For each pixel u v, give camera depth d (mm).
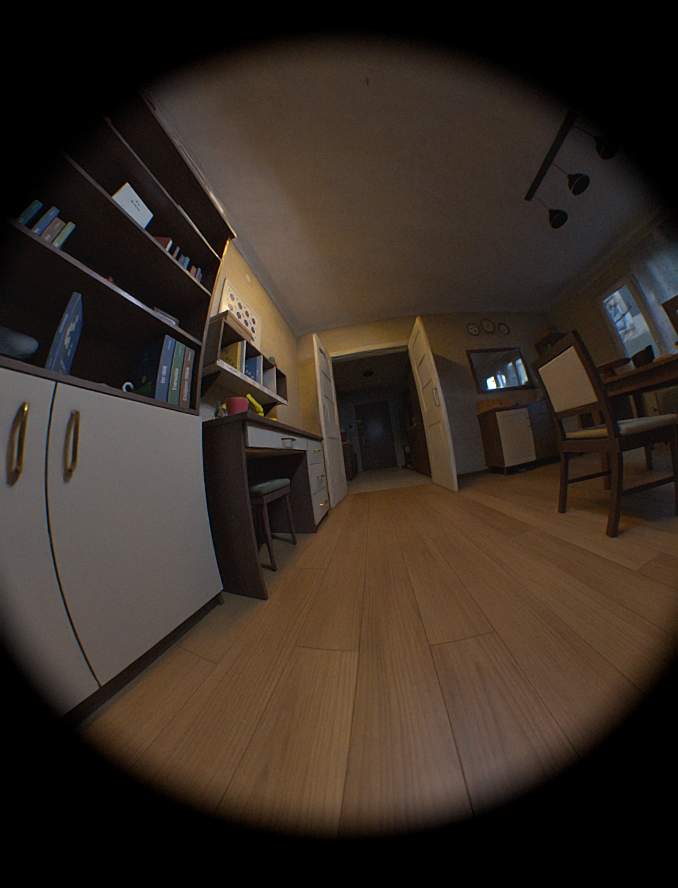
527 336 2303
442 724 136
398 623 416
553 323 2192
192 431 561
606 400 414
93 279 218
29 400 125
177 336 543
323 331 2864
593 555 347
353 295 2278
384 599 533
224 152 537
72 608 124
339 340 2799
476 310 2486
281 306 2262
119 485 297
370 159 736
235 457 638
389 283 2093
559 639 190
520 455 1780
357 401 6077
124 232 272
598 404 453
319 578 708
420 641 337
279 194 938
